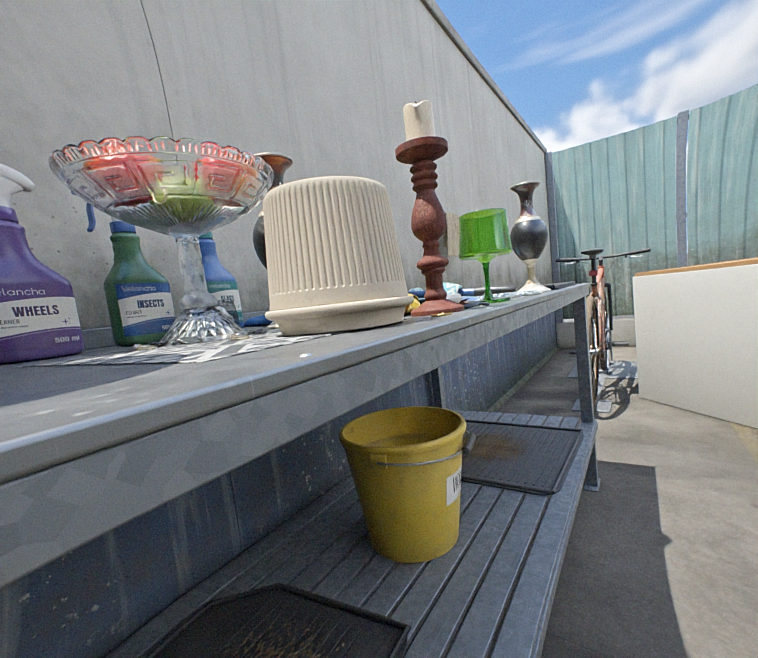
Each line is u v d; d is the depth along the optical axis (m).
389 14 1.698
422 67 1.945
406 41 1.817
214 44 0.980
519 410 2.566
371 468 0.802
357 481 0.853
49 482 0.131
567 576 1.103
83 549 0.715
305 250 0.389
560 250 4.515
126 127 0.802
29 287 0.531
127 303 0.630
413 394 1.732
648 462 1.693
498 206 2.924
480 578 0.773
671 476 1.563
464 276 2.307
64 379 0.269
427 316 0.528
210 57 0.968
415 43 1.893
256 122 1.073
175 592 0.842
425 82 1.966
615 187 4.172
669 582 1.059
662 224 4.006
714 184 3.781
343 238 0.390
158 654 0.693
